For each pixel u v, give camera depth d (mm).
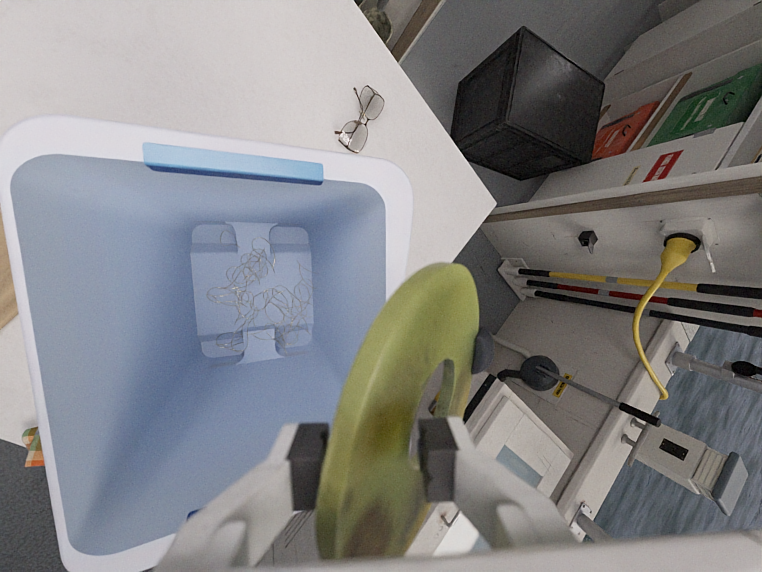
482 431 849
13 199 160
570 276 1348
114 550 200
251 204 321
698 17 1534
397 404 80
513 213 1350
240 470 269
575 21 1795
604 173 1367
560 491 1070
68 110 396
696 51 1474
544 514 59
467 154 1513
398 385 78
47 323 178
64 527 185
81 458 202
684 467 1287
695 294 1048
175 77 440
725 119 1195
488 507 70
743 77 1280
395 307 77
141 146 179
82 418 204
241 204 320
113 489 232
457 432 85
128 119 423
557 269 1487
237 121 480
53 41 383
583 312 1506
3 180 156
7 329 397
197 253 463
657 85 1619
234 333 478
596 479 1058
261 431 322
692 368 1138
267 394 395
